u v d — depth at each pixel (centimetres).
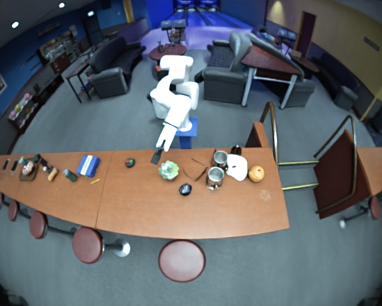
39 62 368.2
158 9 793.6
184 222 82.7
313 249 131.4
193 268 88.7
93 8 488.2
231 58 265.1
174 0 1452.8
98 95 278.1
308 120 218.1
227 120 223.7
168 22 308.1
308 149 184.5
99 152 115.3
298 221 159.6
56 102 325.0
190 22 790.2
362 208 134.6
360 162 89.4
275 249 145.2
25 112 282.3
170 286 132.9
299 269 121.1
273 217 78.5
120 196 93.5
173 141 207.6
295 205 173.0
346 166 113.5
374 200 80.7
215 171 91.9
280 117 223.4
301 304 86.8
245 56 195.2
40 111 318.6
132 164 104.6
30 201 90.0
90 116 258.8
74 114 272.0
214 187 89.9
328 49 265.1
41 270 121.2
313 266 116.9
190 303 118.6
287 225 74.1
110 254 155.1
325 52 285.5
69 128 247.4
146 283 134.9
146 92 281.7
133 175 101.8
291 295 101.5
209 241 162.6
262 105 241.4
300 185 172.0
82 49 587.4
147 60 384.8
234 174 96.5
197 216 84.2
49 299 90.9
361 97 193.3
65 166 109.8
